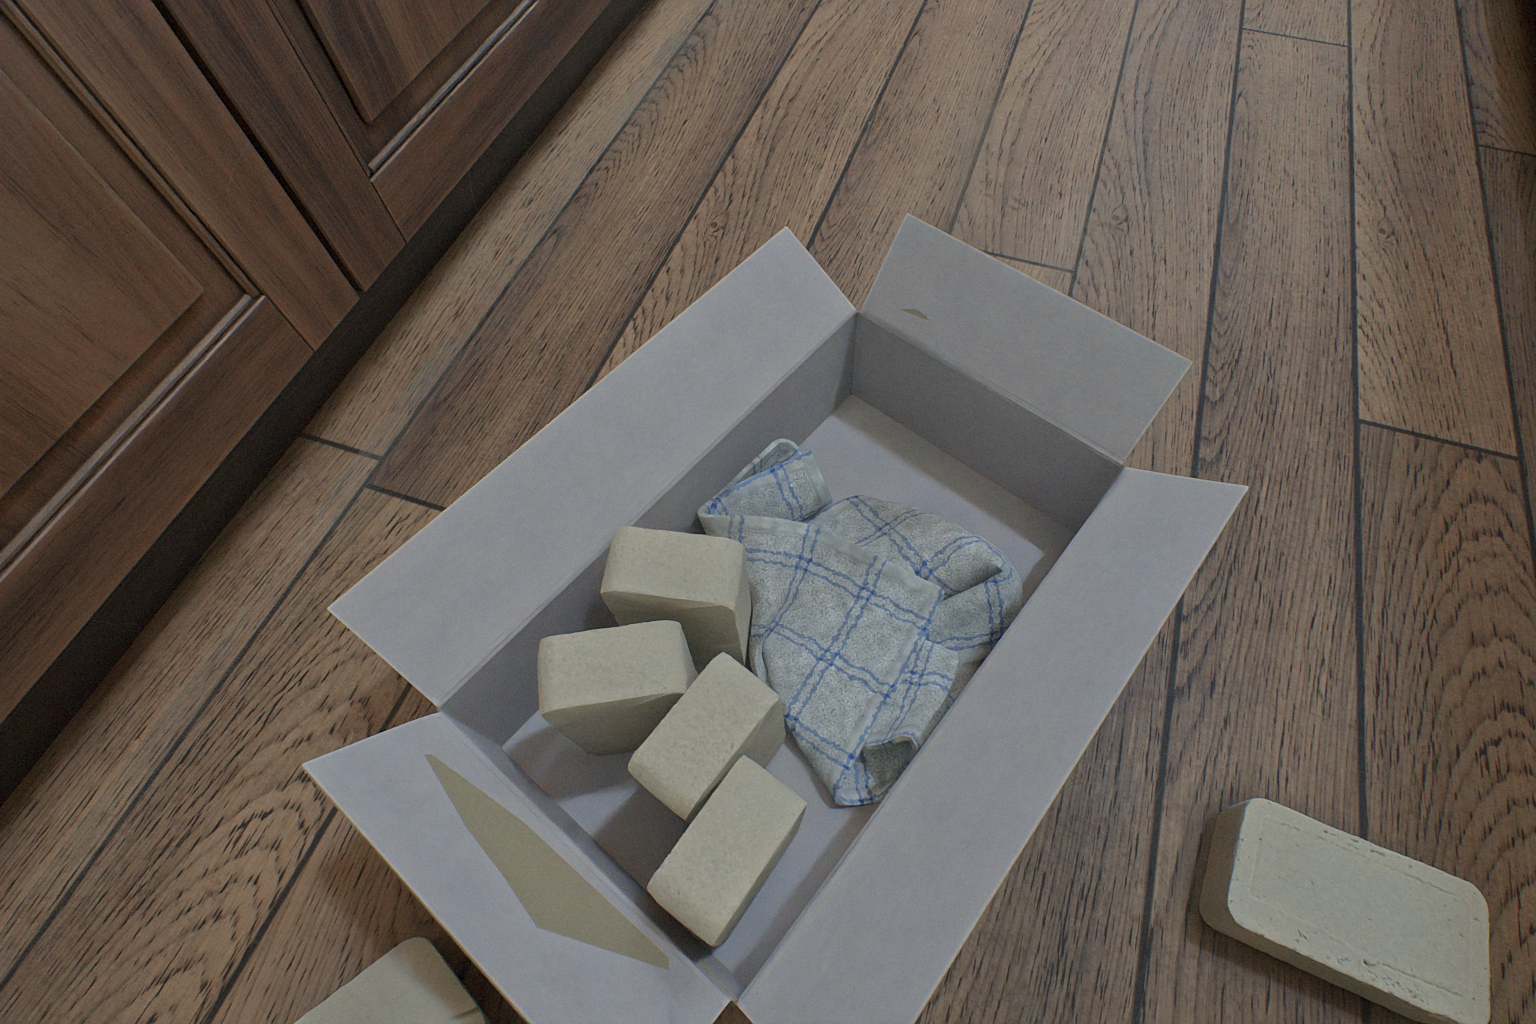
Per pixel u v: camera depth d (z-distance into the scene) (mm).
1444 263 775
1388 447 665
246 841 513
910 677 528
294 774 534
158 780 532
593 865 407
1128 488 513
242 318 530
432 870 361
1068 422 541
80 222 423
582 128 884
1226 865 474
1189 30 979
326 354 676
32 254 406
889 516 599
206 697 560
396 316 743
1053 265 774
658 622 432
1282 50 957
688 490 546
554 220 809
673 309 746
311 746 543
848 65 944
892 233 798
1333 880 461
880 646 542
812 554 563
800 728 525
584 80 930
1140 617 436
